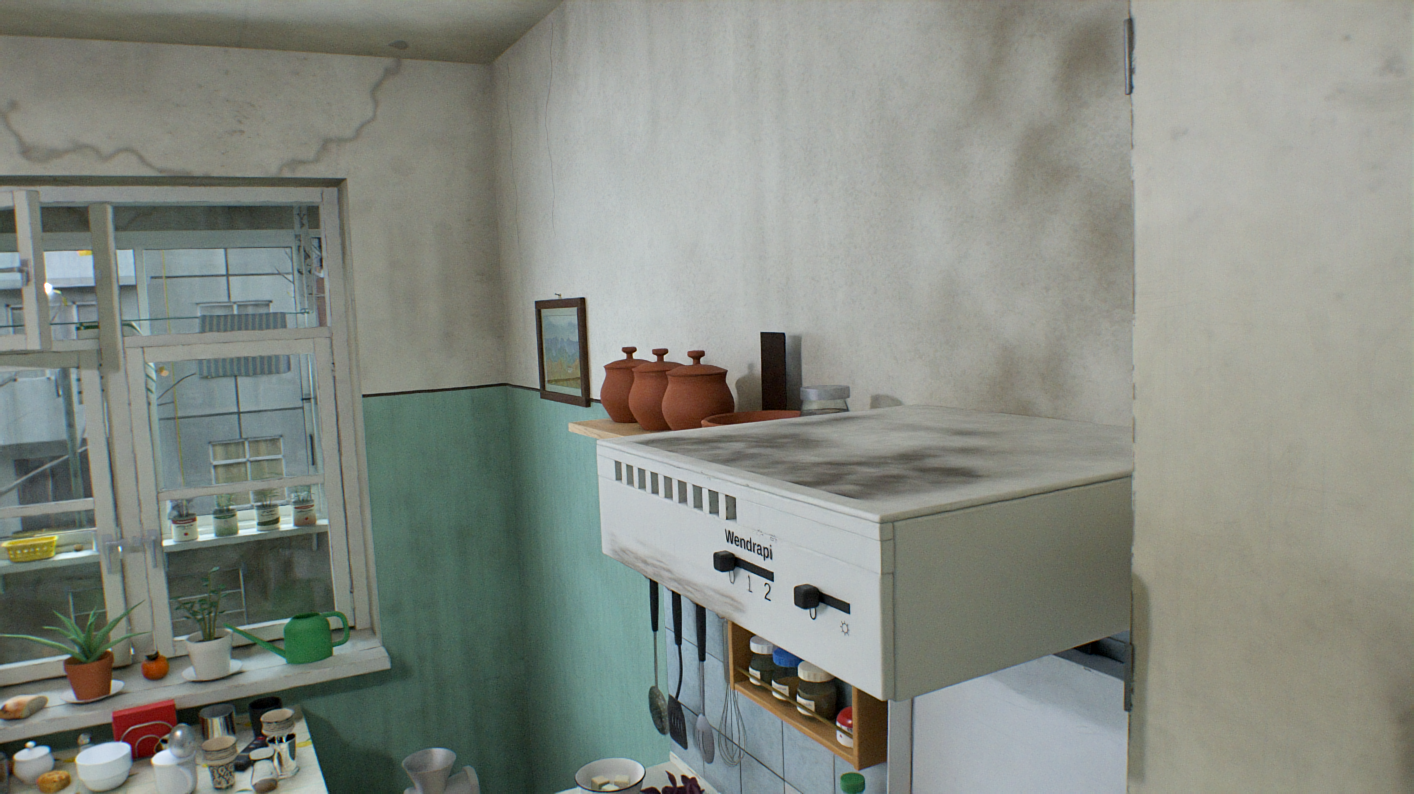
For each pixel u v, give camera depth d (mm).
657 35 1879
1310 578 549
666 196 1901
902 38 1260
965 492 702
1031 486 713
